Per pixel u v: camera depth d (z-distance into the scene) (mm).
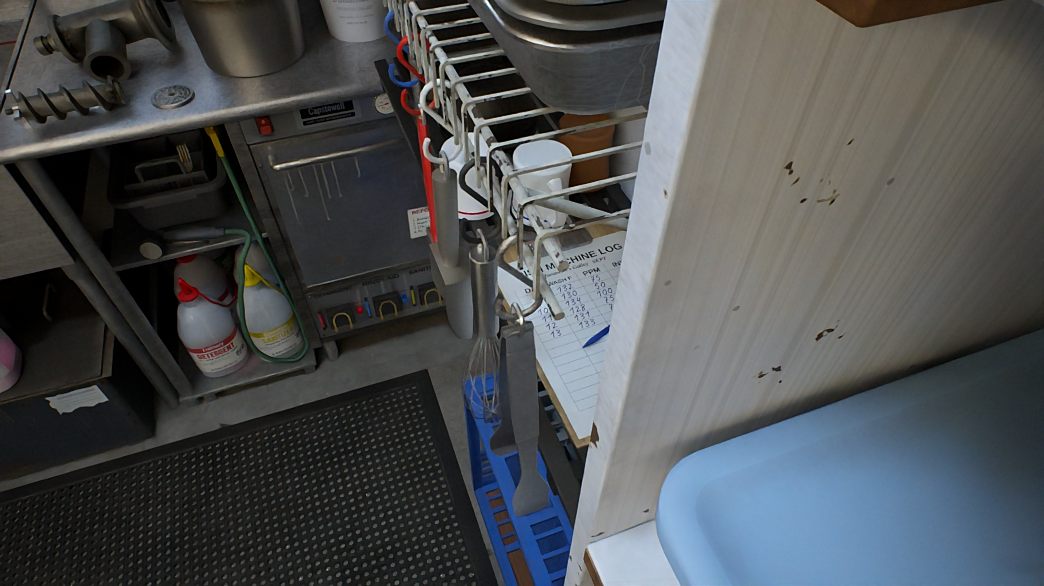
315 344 1886
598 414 301
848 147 197
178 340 2003
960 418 326
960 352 371
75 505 1696
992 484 302
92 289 1518
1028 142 232
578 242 889
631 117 377
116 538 1637
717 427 323
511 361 435
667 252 203
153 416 1887
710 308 237
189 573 1578
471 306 644
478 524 1667
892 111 192
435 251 621
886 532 287
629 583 367
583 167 949
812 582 272
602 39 306
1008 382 340
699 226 199
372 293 1835
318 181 1495
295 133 1389
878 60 174
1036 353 348
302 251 1624
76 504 1698
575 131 370
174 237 1640
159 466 1770
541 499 551
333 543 1628
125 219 1717
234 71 1338
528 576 1534
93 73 1305
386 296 1840
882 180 216
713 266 218
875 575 274
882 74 179
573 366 760
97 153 1868
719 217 200
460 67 1134
